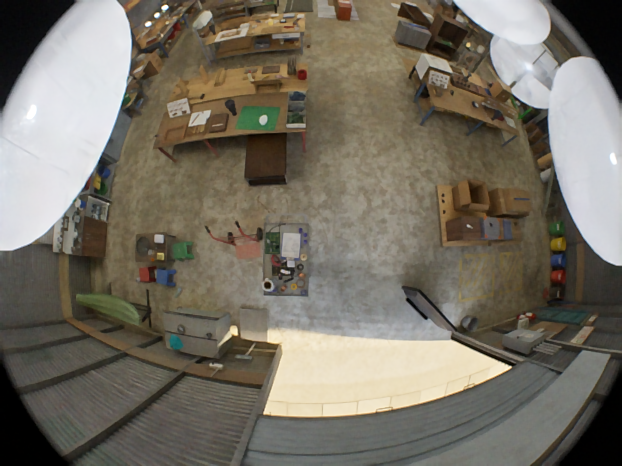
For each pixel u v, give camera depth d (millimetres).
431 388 3433
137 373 1909
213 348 2806
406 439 1070
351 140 3966
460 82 3372
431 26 3591
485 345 2558
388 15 4657
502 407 991
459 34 3368
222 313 3346
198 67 4224
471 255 3752
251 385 2284
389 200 3844
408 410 1481
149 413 1244
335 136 3970
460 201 3393
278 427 1366
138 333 3373
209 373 2355
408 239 3772
